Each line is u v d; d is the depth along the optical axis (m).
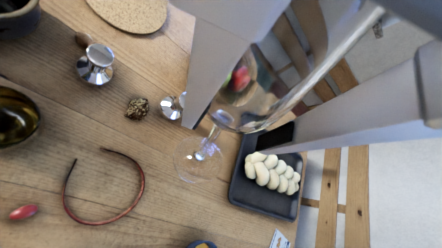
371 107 0.052
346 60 1.083
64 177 0.310
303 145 0.077
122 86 0.384
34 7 0.248
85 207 0.322
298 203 0.751
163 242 0.398
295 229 0.716
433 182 0.910
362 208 1.012
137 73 0.407
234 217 0.531
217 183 0.508
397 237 0.902
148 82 0.420
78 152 0.325
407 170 0.991
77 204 0.316
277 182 0.569
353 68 1.114
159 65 0.441
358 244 0.955
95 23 0.366
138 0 0.418
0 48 0.285
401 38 0.899
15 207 0.274
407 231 0.890
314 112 0.075
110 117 0.363
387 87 0.050
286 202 0.697
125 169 0.369
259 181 0.551
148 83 0.419
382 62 1.028
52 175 0.301
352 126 0.056
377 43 0.949
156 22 0.440
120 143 0.369
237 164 0.533
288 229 0.688
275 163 0.571
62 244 0.300
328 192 1.169
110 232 0.341
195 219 0.453
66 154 0.315
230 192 0.504
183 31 0.496
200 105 0.068
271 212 0.618
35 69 0.304
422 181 0.935
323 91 1.307
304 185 1.336
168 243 0.405
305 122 0.078
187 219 0.440
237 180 0.553
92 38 0.360
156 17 0.441
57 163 0.307
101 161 0.345
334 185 1.164
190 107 0.072
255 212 0.588
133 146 0.384
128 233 0.359
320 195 1.193
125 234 0.355
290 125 0.085
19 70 0.293
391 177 1.020
